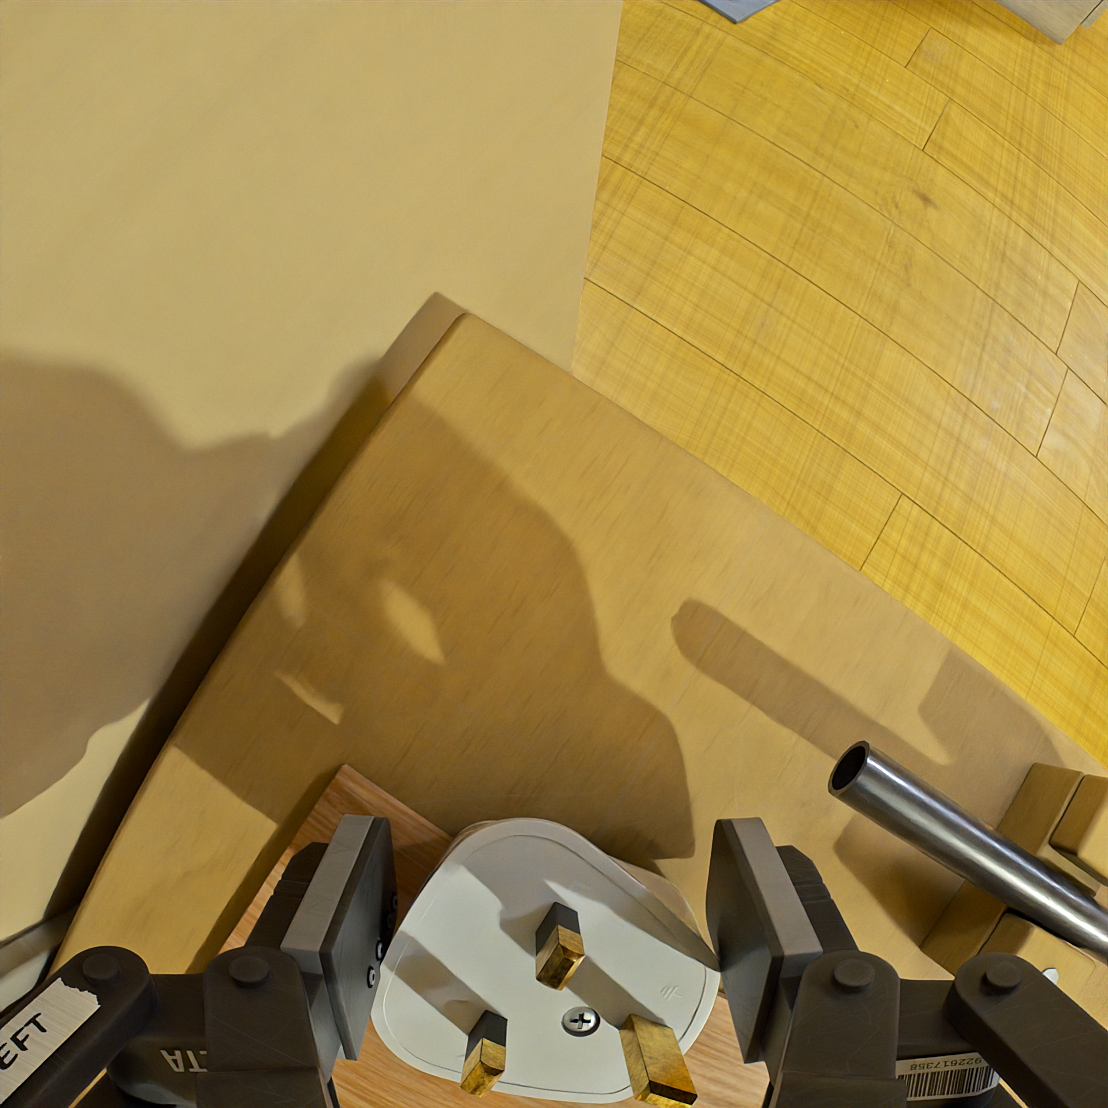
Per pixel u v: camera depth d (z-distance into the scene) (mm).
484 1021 98
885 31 1061
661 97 1022
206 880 124
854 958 74
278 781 127
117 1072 62
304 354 117
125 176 57
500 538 133
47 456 72
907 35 1063
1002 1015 59
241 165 72
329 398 136
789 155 1014
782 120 1023
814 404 966
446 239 137
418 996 101
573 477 134
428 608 131
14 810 101
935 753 129
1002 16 1085
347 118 83
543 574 132
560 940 89
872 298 987
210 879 124
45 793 110
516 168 143
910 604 937
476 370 136
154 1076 63
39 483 73
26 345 59
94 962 65
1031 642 933
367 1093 116
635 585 132
